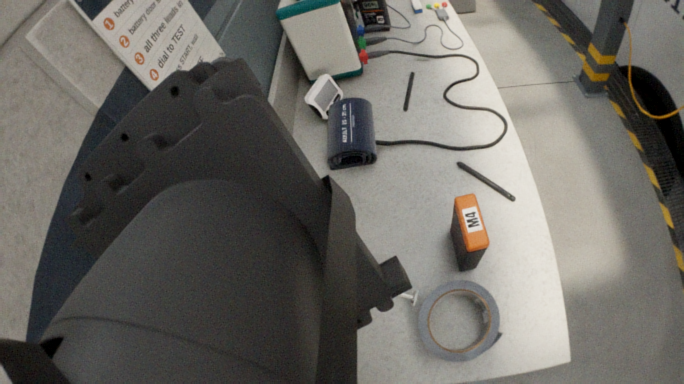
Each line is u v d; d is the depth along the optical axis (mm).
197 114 67
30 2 133
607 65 1137
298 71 740
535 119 1398
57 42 172
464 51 621
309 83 719
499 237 420
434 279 425
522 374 911
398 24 739
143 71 279
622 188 1062
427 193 492
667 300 742
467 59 606
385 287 88
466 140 514
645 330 747
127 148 68
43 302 151
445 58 627
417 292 405
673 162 967
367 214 509
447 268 426
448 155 512
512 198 431
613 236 997
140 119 66
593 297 929
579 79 1398
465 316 385
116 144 67
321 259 81
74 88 200
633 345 748
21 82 142
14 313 123
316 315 53
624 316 827
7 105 132
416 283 431
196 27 375
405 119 578
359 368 396
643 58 1059
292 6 511
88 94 215
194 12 369
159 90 63
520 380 902
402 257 457
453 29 669
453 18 692
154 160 65
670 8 657
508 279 387
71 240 189
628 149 1121
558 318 333
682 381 515
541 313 347
